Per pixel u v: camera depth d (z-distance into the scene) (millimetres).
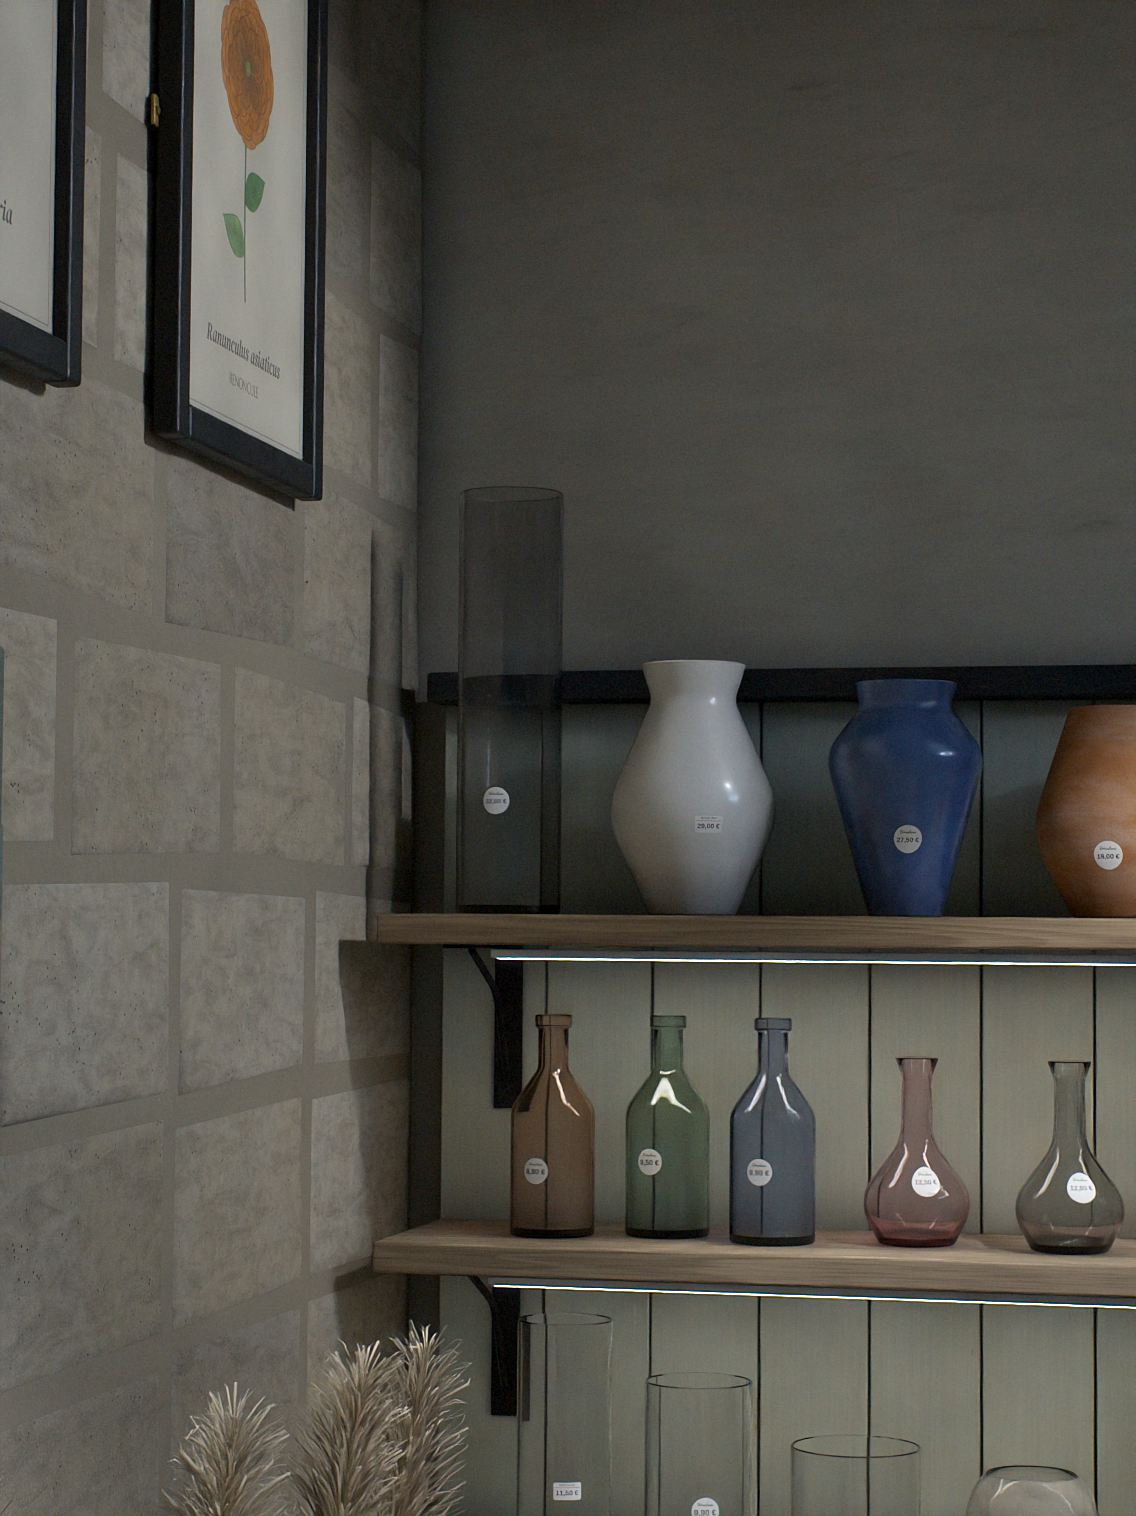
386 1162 2952
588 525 3041
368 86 2913
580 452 3047
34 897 2088
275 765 2618
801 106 3018
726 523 3011
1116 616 2924
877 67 3004
